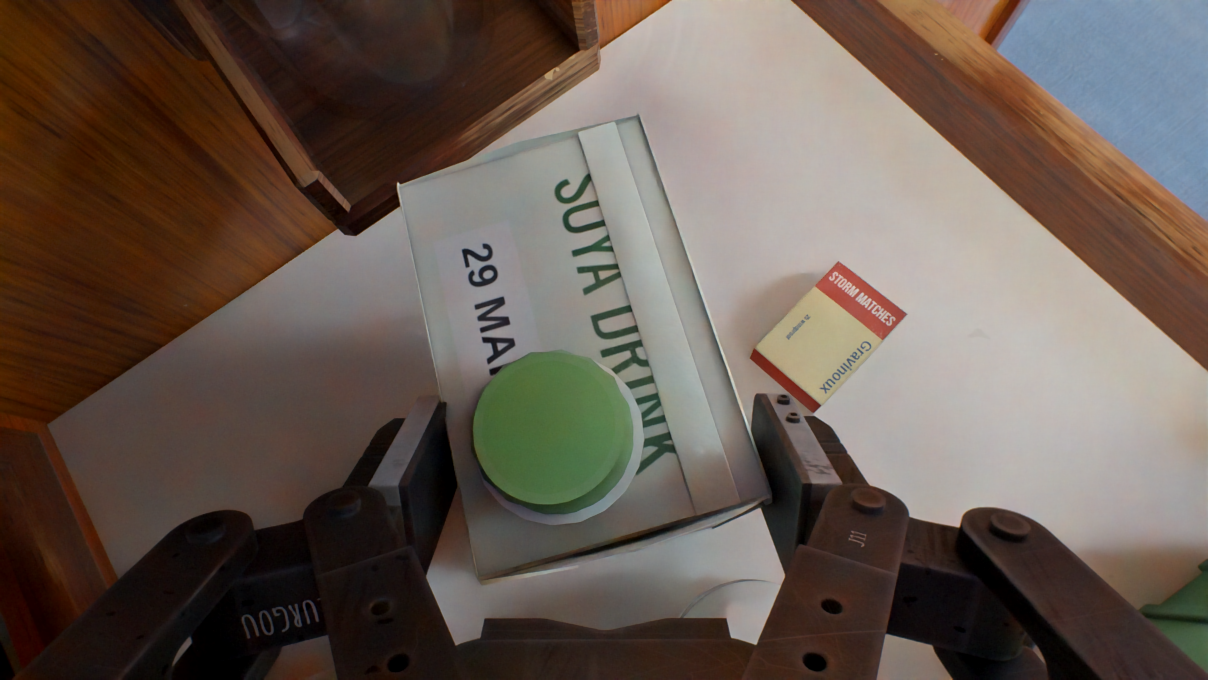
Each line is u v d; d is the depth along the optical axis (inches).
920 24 11.66
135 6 7.62
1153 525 10.41
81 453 12.45
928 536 4.11
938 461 10.97
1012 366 11.29
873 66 13.05
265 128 6.50
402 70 7.52
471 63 7.46
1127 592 10.18
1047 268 11.72
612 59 13.84
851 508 4.05
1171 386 10.97
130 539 11.89
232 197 11.22
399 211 13.29
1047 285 11.63
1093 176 10.62
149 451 12.33
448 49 7.55
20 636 9.80
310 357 12.56
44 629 9.68
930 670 10.13
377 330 12.59
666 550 10.97
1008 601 3.50
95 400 12.73
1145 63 51.49
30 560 9.99
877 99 12.98
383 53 7.62
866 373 11.49
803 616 3.00
